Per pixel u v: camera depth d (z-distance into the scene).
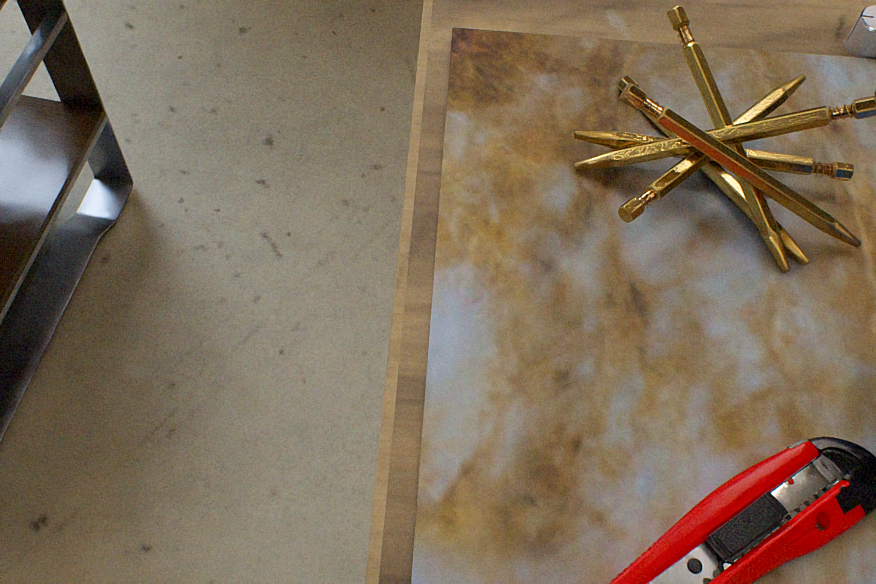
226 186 1.304
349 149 1.351
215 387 1.134
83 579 1.003
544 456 0.356
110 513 1.044
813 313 0.396
